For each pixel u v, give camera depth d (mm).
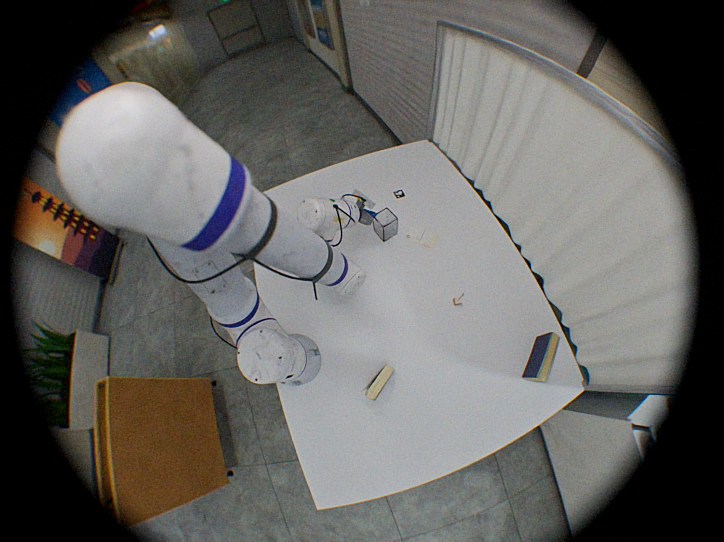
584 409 701
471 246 896
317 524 1017
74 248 1673
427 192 1041
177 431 944
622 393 565
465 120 872
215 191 187
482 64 590
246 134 3003
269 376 522
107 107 86
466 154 964
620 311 437
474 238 909
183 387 1132
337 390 743
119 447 612
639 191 301
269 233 292
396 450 628
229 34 5998
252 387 1495
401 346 778
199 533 969
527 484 929
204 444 1053
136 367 1660
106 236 2219
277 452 1275
